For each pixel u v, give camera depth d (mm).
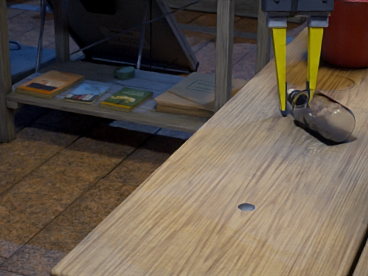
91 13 3158
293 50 1147
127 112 2509
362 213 712
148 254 646
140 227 686
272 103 955
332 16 1050
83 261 636
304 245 661
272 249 655
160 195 739
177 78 2802
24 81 2761
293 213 711
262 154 823
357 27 1043
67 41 2943
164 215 705
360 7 1027
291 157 817
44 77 2751
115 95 2605
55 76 2762
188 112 2484
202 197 737
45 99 2605
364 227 690
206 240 667
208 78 2710
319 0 881
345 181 769
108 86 2721
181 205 722
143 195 739
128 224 690
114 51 3440
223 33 2243
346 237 673
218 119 908
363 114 927
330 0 882
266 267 631
